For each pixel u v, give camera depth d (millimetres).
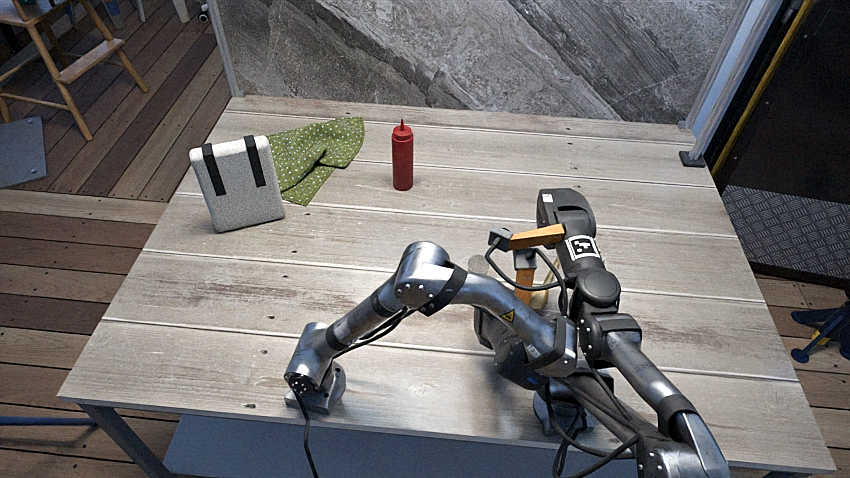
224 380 1044
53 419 1489
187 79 3108
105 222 2322
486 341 962
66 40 3381
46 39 3383
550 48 1515
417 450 1461
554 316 778
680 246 1314
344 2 1471
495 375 1065
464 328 1138
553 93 1618
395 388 1041
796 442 987
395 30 1517
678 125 1647
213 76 3136
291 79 1662
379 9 1476
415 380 1054
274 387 1037
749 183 1920
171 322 1131
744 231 2073
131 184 2490
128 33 3461
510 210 1385
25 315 1992
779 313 2080
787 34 1584
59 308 2017
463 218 1361
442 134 1599
